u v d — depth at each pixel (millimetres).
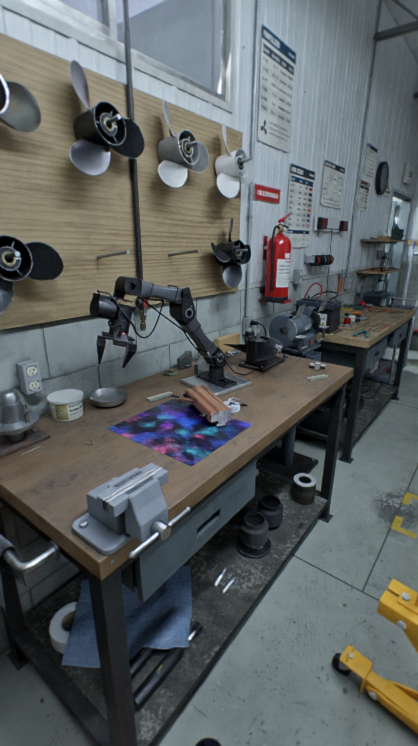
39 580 1475
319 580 1738
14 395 1081
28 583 1437
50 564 1502
